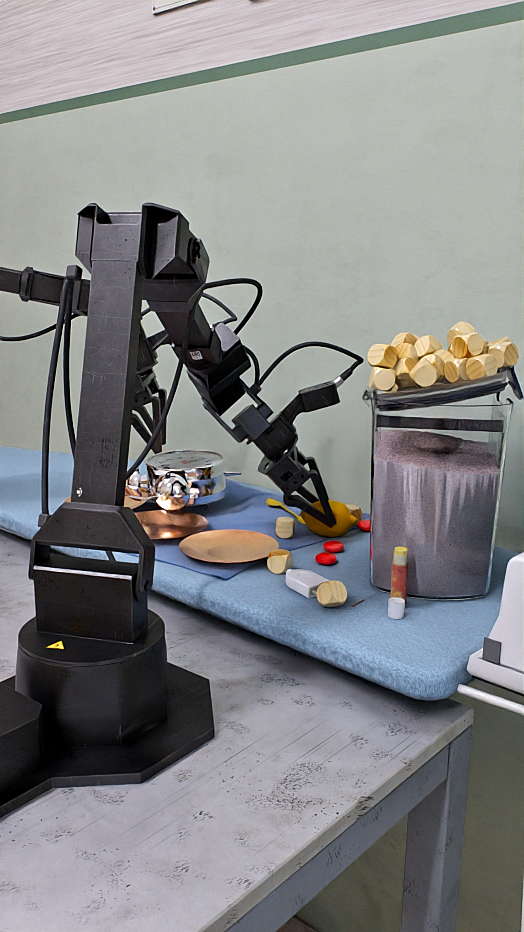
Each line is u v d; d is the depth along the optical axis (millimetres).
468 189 1050
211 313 1402
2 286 1079
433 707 753
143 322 1528
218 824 593
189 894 526
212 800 619
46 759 652
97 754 660
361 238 1172
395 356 872
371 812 641
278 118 1238
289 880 568
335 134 1173
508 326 1043
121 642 690
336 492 1279
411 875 785
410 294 1132
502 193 1020
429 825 761
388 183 1127
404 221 1120
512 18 977
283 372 1313
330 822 596
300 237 1246
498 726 1149
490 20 995
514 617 694
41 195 1682
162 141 1415
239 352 970
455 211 1067
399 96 1095
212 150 1340
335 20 1143
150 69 1407
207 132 1341
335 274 1213
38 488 1296
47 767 642
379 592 898
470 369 830
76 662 654
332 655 785
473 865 1218
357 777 649
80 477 699
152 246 718
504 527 1093
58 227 1660
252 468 1396
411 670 730
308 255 1241
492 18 993
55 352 737
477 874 1215
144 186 1465
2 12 1671
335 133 1173
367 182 1150
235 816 601
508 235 1024
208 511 1180
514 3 973
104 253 706
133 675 671
